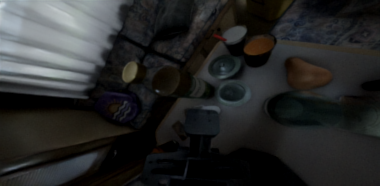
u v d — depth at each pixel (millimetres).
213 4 728
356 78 209
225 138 322
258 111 287
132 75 138
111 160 947
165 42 917
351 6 398
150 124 1126
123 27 805
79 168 815
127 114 961
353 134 201
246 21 1039
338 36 411
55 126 727
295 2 503
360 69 208
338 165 205
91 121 898
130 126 1042
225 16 862
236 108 318
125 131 952
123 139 888
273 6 783
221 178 85
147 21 872
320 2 446
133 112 954
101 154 875
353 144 199
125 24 802
